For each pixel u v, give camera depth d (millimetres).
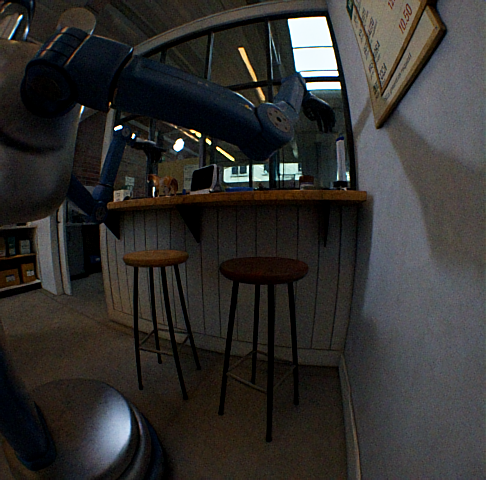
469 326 195
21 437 173
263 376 1102
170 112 346
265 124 410
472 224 213
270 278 621
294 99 563
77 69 205
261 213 1204
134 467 337
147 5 1576
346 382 854
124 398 560
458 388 175
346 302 1102
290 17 1072
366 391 591
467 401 144
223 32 2337
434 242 331
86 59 209
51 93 226
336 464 483
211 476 467
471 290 206
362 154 887
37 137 273
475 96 153
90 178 3461
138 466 346
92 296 2171
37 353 922
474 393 137
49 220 1923
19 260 2109
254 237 1225
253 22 1149
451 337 234
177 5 1689
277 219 1181
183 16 1910
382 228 664
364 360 702
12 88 193
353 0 447
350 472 410
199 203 1037
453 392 182
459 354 201
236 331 1304
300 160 7919
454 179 253
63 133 322
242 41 2542
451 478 83
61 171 335
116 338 1383
